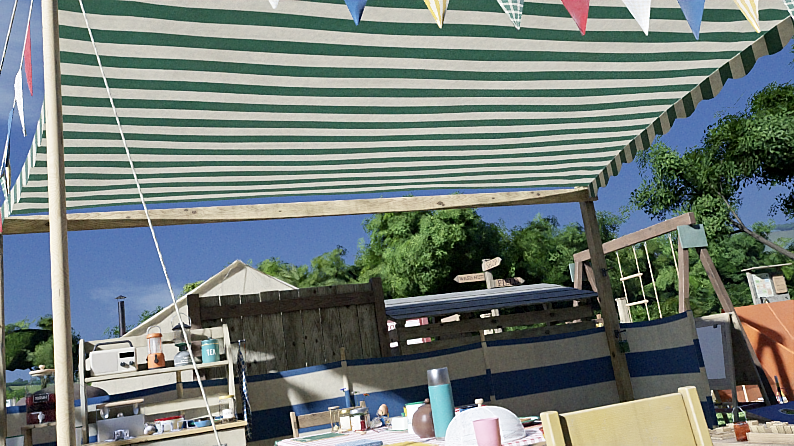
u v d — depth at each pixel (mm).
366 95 3053
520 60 2998
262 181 3892
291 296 4543
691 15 2542
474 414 2111
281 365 4411
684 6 2533
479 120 3532
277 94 2921
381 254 34642
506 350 4790
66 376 1569
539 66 3083
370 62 2802
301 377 4275
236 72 2717
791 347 8268
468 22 2669
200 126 3104
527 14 2684
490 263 9465
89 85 2669
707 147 27482
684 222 6964
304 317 4537
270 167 3695
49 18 1754
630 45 3053
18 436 3309
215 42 2508
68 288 1624
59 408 1550
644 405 1544
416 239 31693
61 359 1573
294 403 4221
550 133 3903
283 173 3816
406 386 4529
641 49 3108
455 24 2663
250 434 3914
